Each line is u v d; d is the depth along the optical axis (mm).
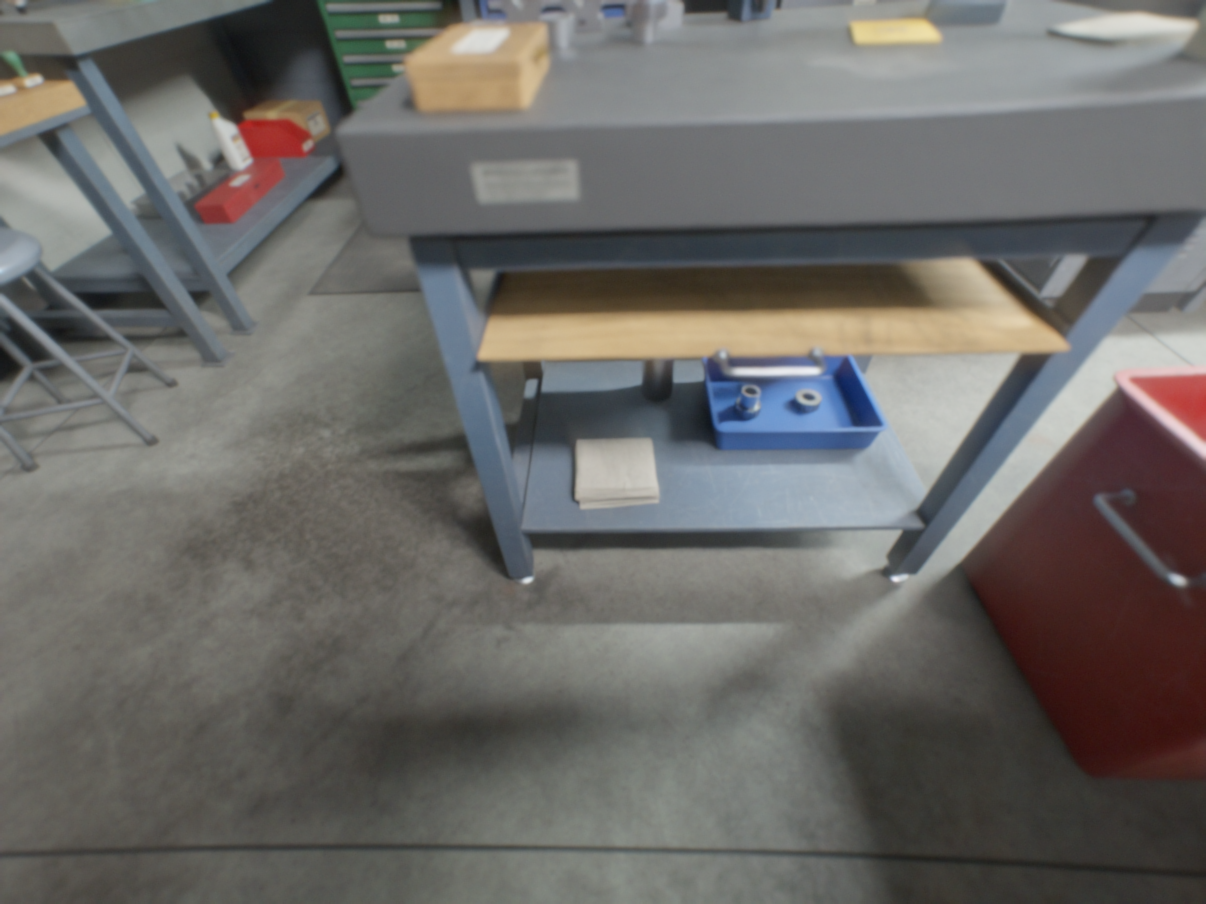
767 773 902
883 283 792
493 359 698
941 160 501
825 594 1127
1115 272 619
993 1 700
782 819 857
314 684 1030
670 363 1191
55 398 1614
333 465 1436
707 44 711
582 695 1001
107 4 1458
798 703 978
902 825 847
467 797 892
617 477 1061
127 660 1078
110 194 1405
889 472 1088
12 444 1406
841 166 506
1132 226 585
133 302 2083
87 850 868
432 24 2293
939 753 915
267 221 2094
